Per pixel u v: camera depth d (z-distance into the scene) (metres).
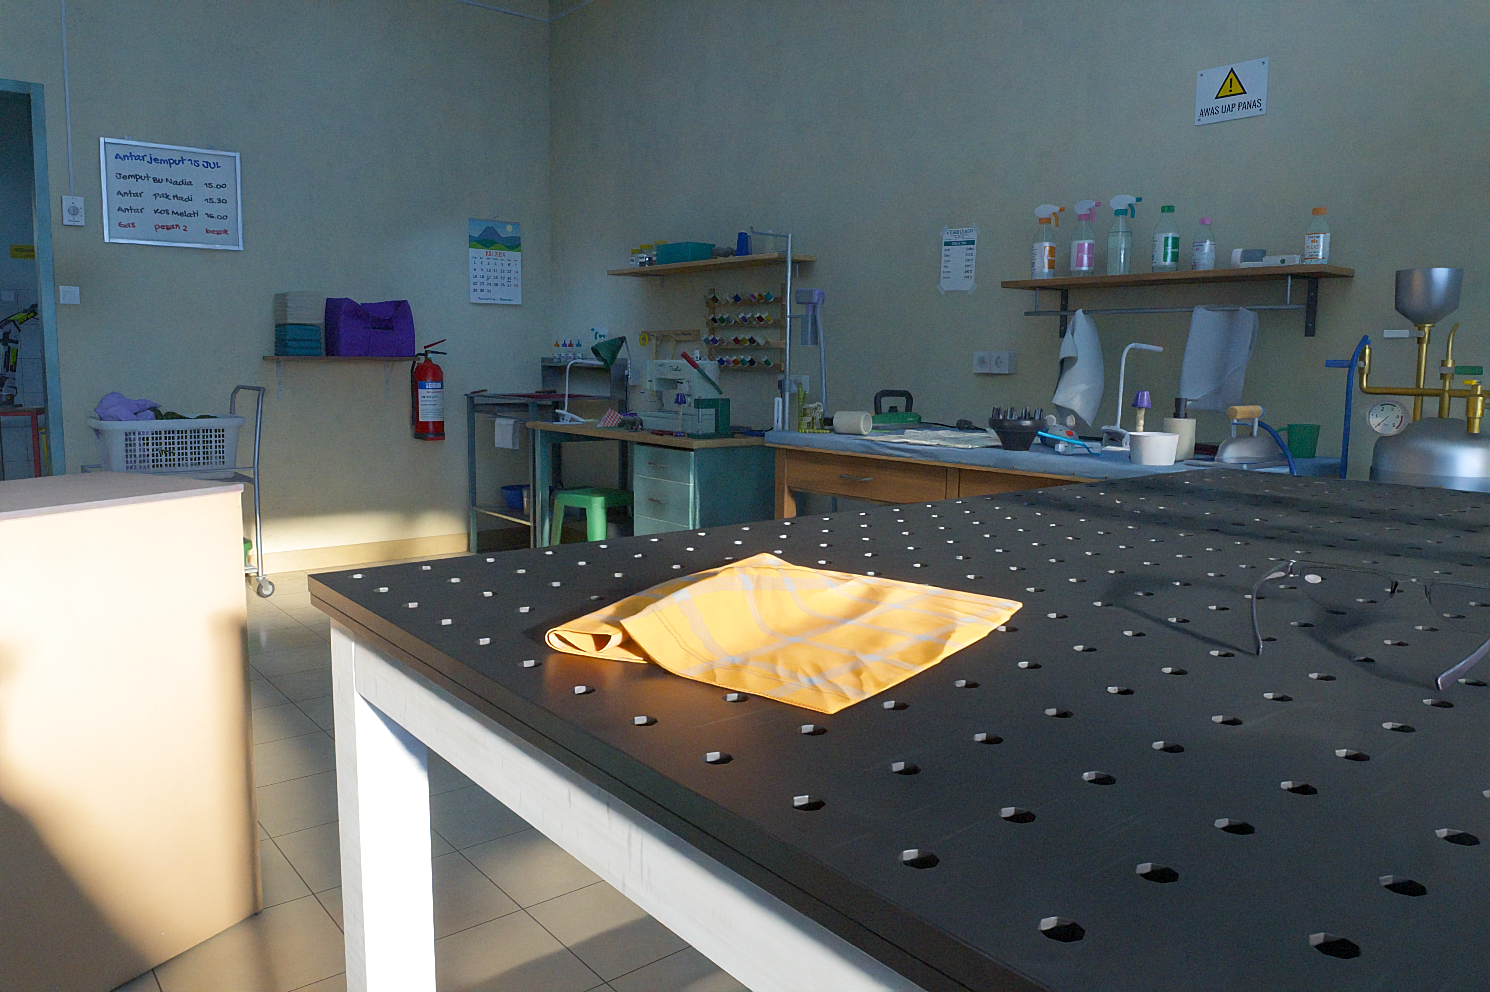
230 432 4.336
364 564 5.174
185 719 1.766
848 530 0.929
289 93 4.774
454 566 0.750
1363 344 2.329
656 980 1.746
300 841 2.224
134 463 4.137
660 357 4.966
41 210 4.201
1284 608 0.649
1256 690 0.485
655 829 0.407
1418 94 2.445
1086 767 0.391
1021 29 3.291
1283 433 2.749
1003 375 3.439
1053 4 3.195
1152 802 0.360
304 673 3.398
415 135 5.172
